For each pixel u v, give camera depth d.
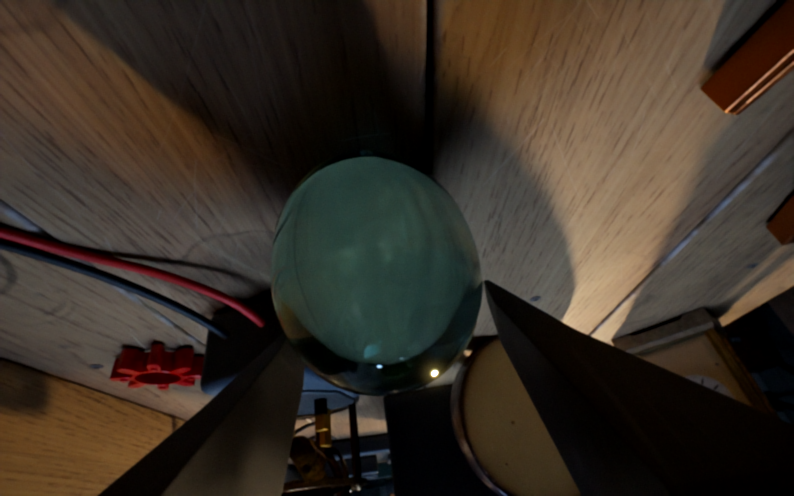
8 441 0.227
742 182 0.184
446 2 0.098
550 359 0.074
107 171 0.128
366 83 0.114
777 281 0.296
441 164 0.146
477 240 0.193
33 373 0.249
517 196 0.168
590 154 0.152
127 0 0.089
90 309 0.200
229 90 0.110
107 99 0.107
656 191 0.178
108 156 0.123
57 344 0.227
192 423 0.088
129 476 0.076
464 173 0.151
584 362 0.070
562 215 0.185
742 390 0.292
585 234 0.202
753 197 0.193
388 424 0.417
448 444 0.398
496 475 0.265
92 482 0.281
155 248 0.164
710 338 0.316
